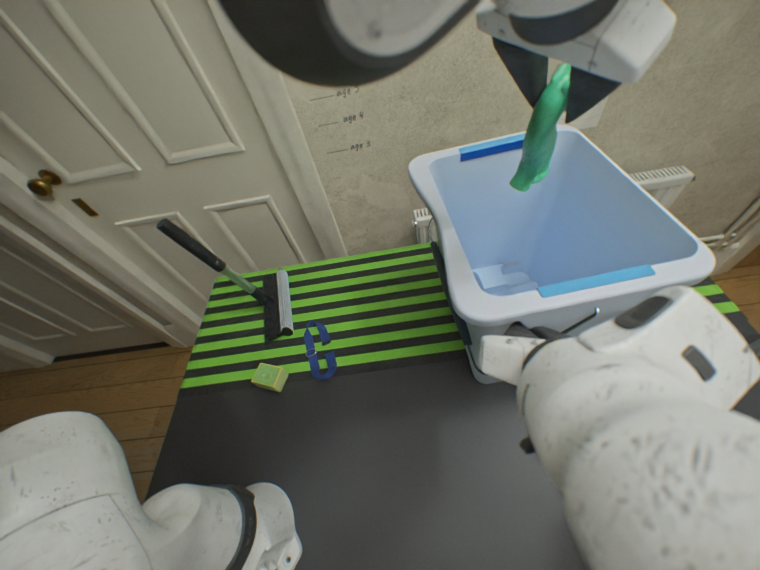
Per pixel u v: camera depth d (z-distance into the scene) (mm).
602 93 218
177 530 302
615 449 115
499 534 475
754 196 1139
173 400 1545
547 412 165
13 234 1033
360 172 959
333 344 716
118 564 232
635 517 96
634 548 92
